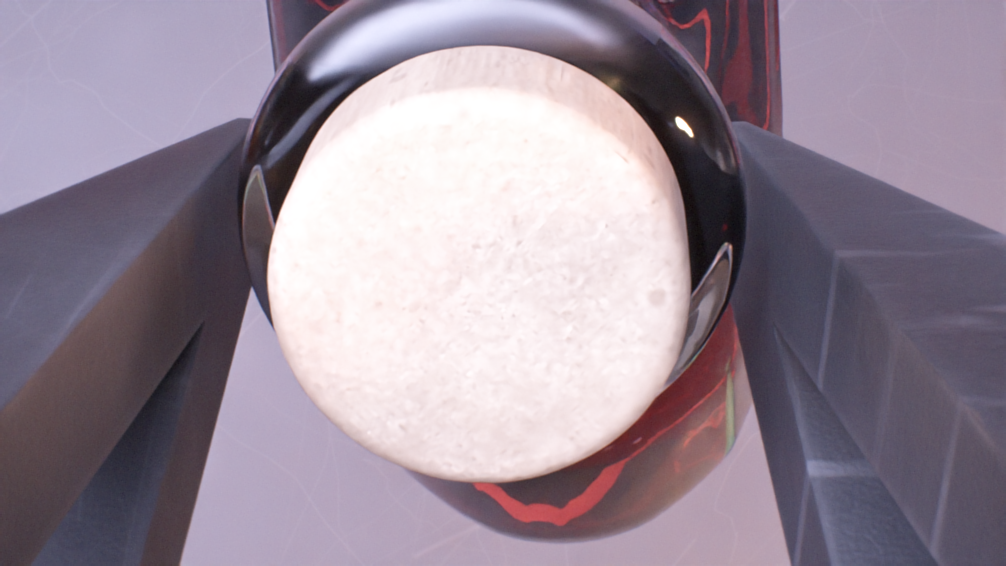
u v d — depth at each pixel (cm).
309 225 11.5
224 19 52.9
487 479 12.0
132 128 52.5
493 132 11.2
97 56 52.9
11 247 11.2
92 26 53.0
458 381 11.7
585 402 11.7
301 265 11.6
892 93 51.6
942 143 51.3
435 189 11.4
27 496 9.5
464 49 12.1
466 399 11.8
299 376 11.8
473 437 11.8
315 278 11.6
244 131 14.0
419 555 50.2
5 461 9.1
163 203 12.2
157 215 12.0
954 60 51.7
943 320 10.3
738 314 14.2
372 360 11.7
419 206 11.4
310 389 11.8
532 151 11.3
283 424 51.0
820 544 12.1
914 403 10.0
